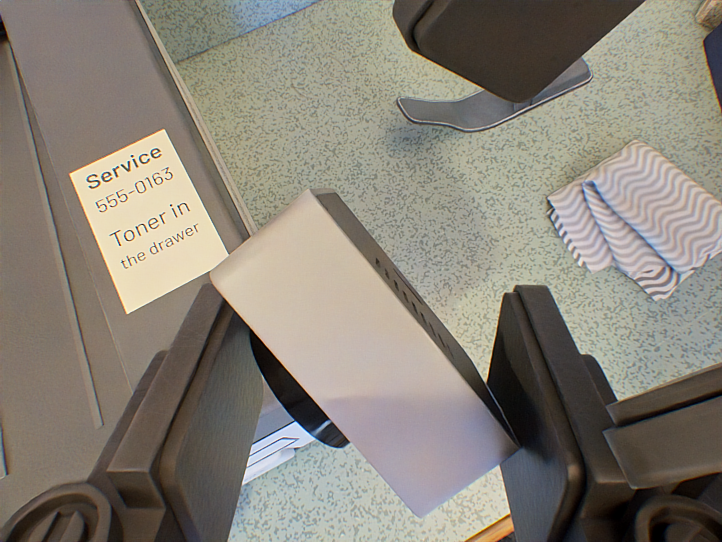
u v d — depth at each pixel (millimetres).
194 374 70
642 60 534
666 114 510
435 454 75
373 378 73
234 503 83
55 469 192
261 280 71
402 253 467
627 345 430
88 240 206
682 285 446
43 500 56
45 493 57
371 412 74
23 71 240
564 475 59
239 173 505
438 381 73
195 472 65
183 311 194
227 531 79
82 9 252
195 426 65
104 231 207
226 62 555
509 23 66
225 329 79
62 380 208
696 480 1030
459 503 392
